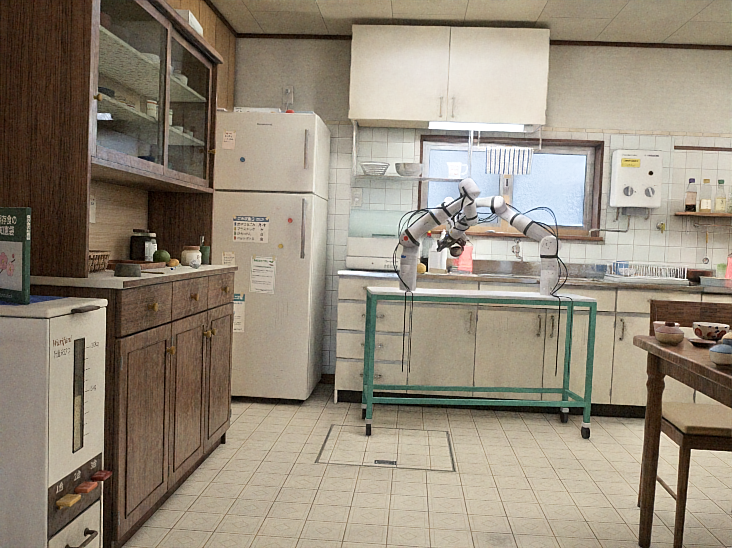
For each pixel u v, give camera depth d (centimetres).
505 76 415.3
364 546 220.4
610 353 399.1
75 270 196.0
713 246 447.4
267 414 381.2
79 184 194.7
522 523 243.9
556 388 388.4
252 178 397.8
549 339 401.2
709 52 442.3
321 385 463.3
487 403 351.1
